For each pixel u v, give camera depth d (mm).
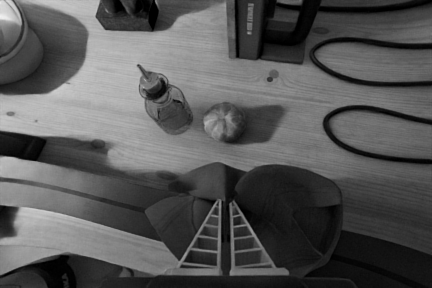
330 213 186
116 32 416
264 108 344
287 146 323
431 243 275
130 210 200
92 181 213
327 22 382
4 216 329
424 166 299
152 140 344
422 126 315
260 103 347
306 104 340
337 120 328
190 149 335
